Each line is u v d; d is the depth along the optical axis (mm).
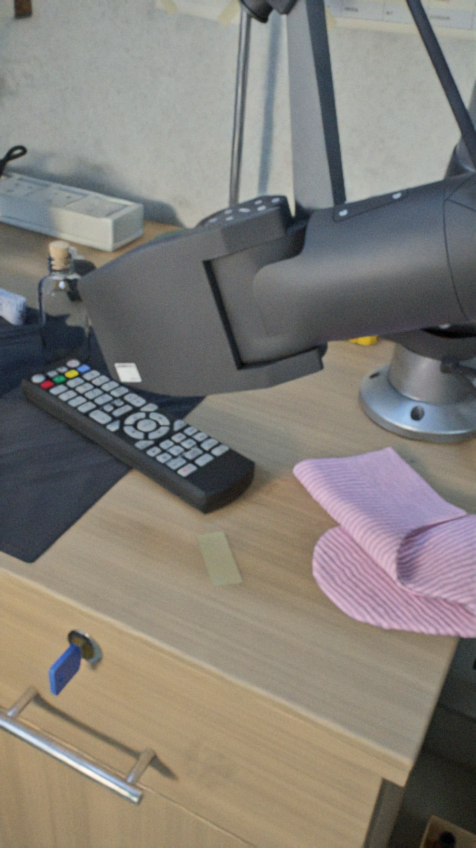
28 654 522
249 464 520
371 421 612
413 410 595
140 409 566
